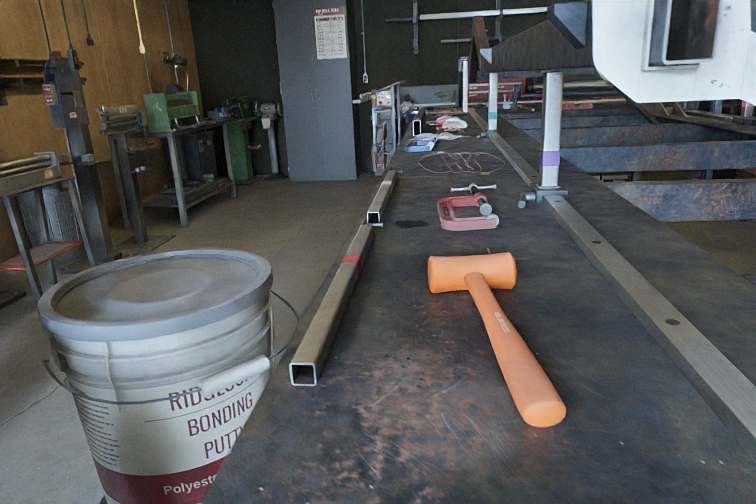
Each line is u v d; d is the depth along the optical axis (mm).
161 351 673
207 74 7529
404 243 986
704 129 2731
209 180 6189
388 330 651
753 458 410
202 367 699
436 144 2363
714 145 2050
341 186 6753
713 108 4993
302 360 539
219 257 921
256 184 7169
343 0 6504
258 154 7798
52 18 4707
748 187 1372
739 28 578
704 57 562
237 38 7339
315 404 509
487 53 2282
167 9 6667
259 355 788
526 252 905
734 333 603
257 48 7351
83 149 3865
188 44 7274
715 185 1379
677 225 4434
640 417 467
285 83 6875
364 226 1015
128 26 5864
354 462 430
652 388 508
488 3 6878
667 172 6632
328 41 6664
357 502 389
